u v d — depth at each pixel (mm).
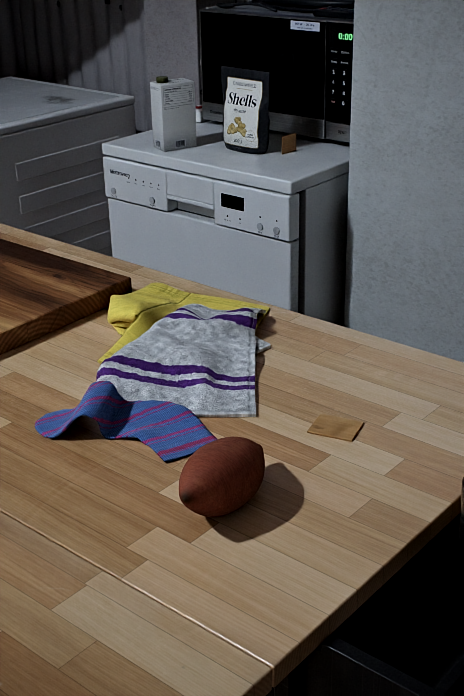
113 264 1519
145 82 3249
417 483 955
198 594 814
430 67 2016
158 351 1169
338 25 2274
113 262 1527
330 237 2306
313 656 795
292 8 2433
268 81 2266
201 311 1308
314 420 1070
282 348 1235
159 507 928
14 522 912
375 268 2280
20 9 3525
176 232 2418
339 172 2260
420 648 882
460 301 2161
